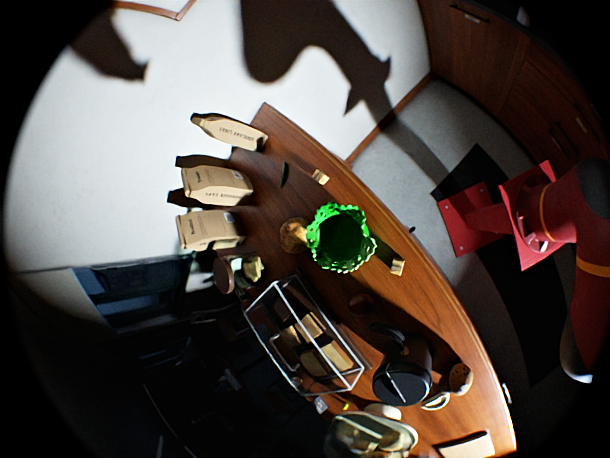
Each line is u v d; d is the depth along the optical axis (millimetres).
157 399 3759
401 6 270
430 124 950
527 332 535
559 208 98
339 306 445
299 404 1917
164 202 624
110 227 457
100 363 935
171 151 484
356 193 401
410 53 583
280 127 518
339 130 954
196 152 566
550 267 460
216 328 3052
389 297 371
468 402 220
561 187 85
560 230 107
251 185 596
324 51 467
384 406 360
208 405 4390
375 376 265
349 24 366
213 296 1824
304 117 745
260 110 573
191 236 477
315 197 463
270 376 2192
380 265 381
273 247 562
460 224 914
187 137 490
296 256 512
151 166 462
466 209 882
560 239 114
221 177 500
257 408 2751
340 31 393
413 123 1020
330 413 486
